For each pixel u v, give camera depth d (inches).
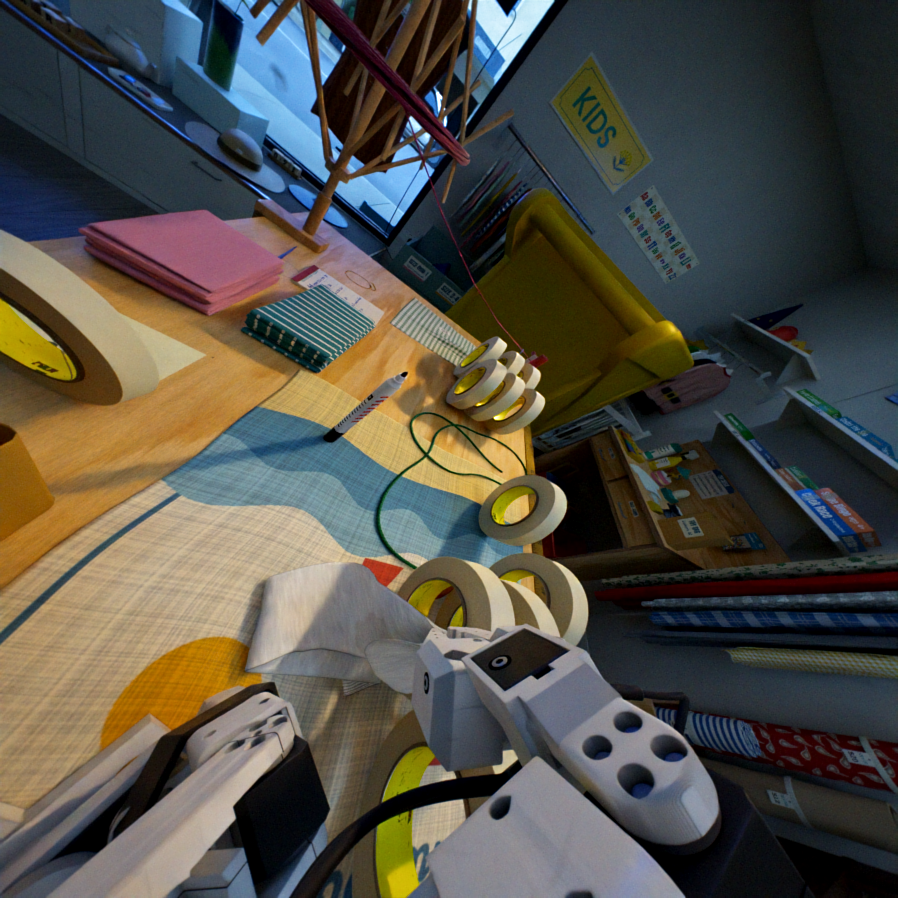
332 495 12.92
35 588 6.94
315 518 11.92
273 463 12.07
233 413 12.20
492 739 4.15
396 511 14.58
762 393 73.33
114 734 6.57
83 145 53.38
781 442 64.07
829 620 35.34
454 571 10.45
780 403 69.08
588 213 72.33
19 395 8.57
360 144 17.02
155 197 58.77
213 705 6.57
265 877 3.70
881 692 38.82
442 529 15.80
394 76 13.19
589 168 65.91
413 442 18.14
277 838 3.91
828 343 70.06
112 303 11.58
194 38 54.38
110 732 6.55
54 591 7.09
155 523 8.87
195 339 12.93
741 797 2.26
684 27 50.67
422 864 8.47
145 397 10.54
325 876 2.38
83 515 8.08
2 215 42.63
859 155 57.98
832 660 33.91
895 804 34.07
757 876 1.97
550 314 45.24
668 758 2.42
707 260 77.70
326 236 25.86
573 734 2.81
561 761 2.82
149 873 2.93
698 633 42.94
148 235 12.33
